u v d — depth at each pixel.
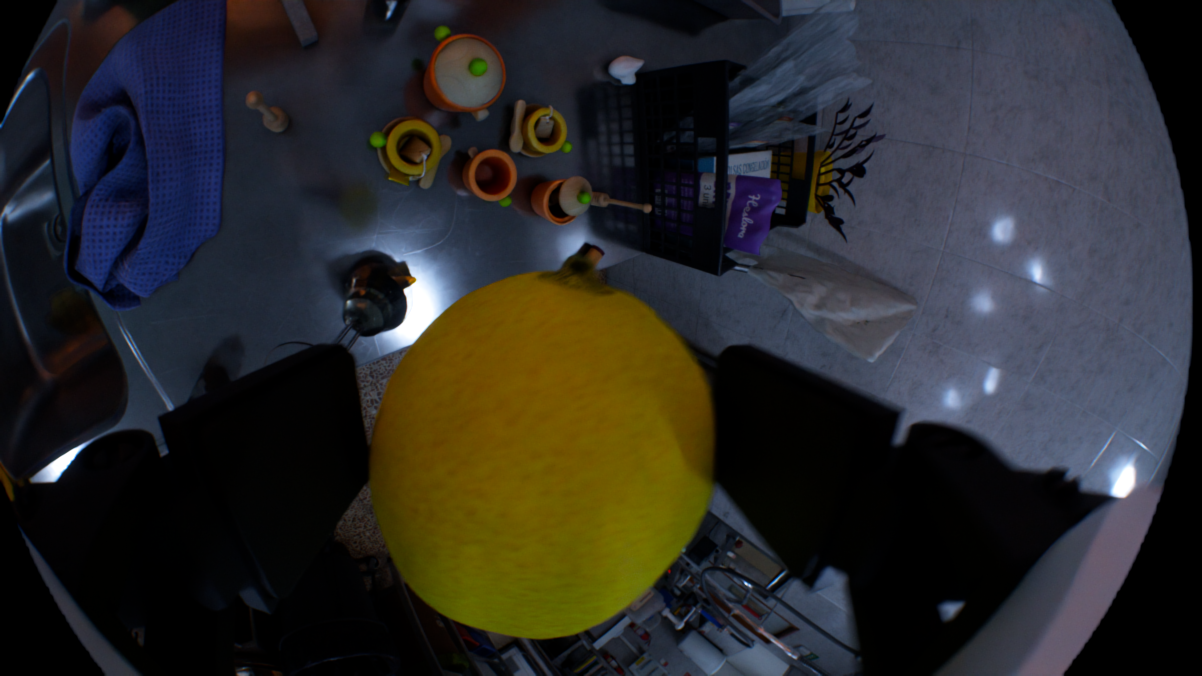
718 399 0.068
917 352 0.714
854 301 0.740
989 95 0.373
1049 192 0.327
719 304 1.262
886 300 0.705
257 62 0.186
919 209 0.615
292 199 0.253
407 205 0.328
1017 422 0.477
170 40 0.116
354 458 0.056
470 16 0.287
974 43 0.345
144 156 0.132
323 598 0.866
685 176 0.483
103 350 0.253
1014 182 0.397
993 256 0.488
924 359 0.700
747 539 1.571
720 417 0.067
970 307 0.565
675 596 4.258
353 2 0.215
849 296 0.751
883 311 0.707
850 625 1.471
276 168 0.234
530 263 0.453
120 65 0.082
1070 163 0.257
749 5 0.408
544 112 0.348
